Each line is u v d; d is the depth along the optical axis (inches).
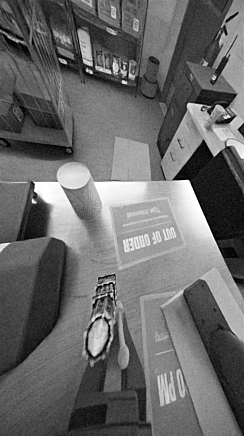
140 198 12.14
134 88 97.62
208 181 23.61
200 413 6.92
